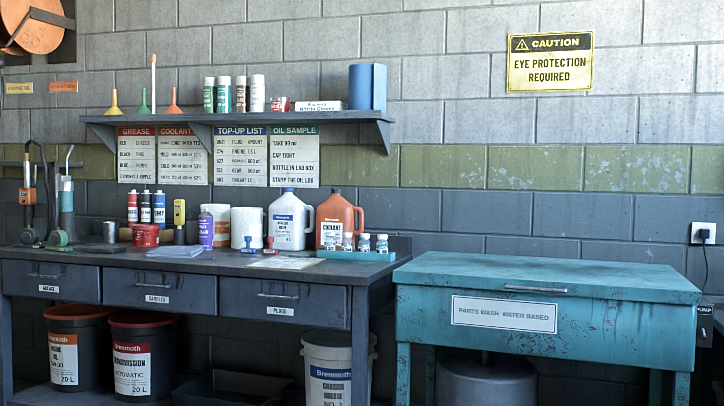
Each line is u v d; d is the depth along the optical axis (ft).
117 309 11.037
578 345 6.323
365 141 9.349
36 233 9.055
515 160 8.654
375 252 8.474
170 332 9.203
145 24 10.505
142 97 10.093
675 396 6.085
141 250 8.978
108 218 10.973
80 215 11.190
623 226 8.247
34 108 11.395
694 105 7.898
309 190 9.693
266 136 9.862
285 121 9.270
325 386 7.977
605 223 8.317
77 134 11.095
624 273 6.932
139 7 10.527
